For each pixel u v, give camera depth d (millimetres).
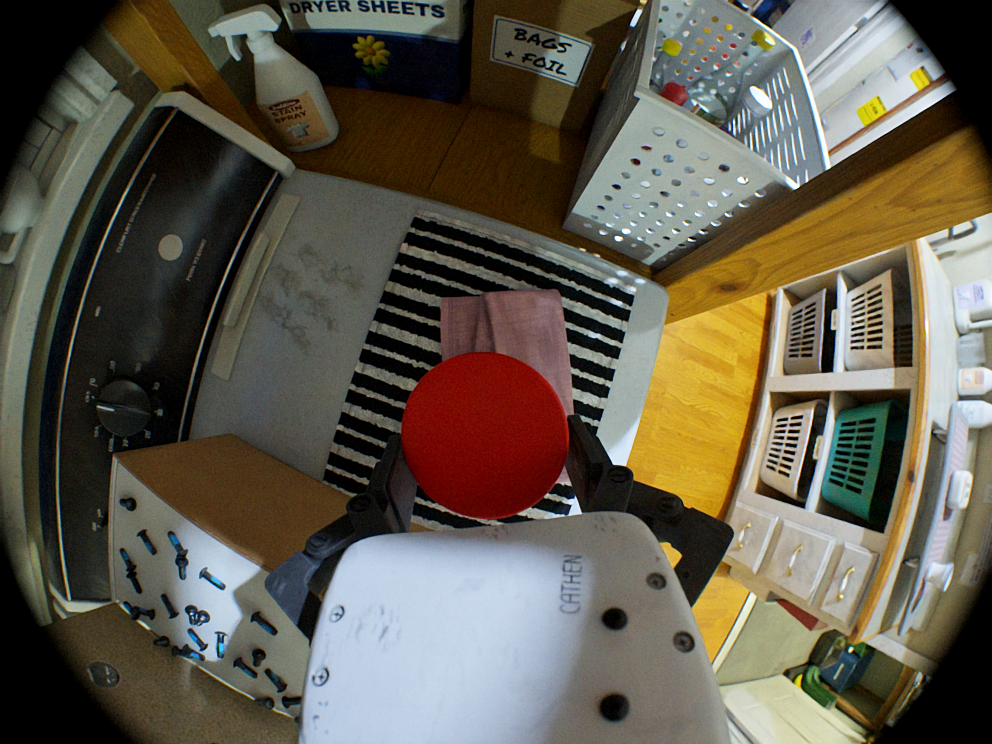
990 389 411
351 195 368
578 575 74
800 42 973
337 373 353
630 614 62
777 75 304
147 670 106
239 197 314
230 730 109
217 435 302
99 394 208
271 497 252
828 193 173
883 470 834
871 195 140
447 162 472
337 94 462
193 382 317
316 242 360
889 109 591
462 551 86
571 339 378
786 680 1250
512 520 357
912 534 479
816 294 1144
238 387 338
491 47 360
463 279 370
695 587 78
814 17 802
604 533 88
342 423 346
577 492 144
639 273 490
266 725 134
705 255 353
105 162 226
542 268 380
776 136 317
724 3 253
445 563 82
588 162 415
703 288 398
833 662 1256
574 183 490
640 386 387
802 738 687
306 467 341
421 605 69
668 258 450
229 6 260
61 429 172
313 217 361
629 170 312
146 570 151
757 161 215
